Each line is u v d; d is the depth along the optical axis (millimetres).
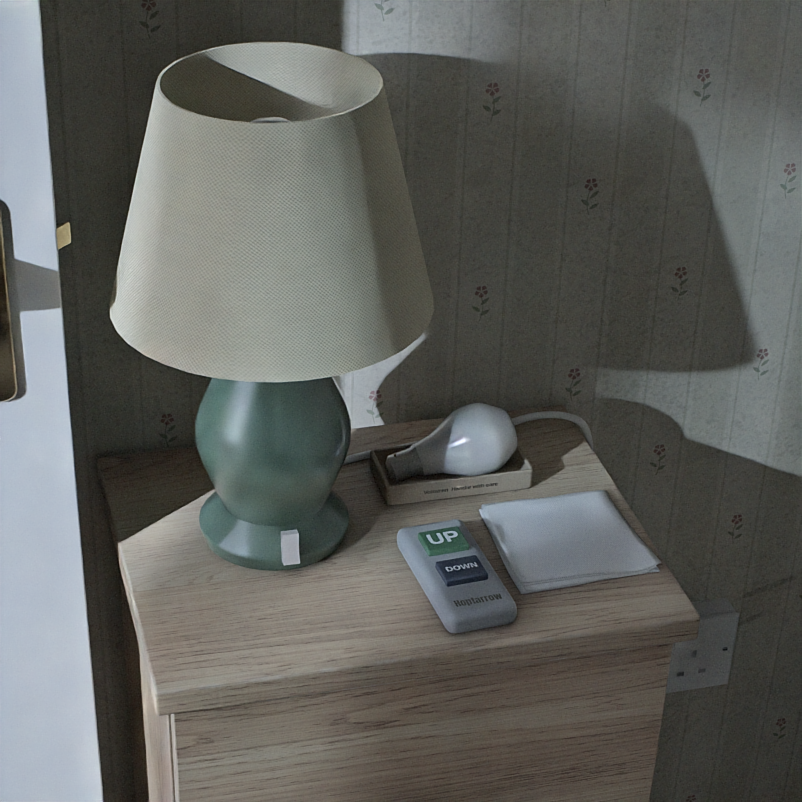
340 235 1220
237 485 1372
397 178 1254
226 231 1210
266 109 1342
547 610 1369
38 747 1509
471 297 1547
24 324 1289
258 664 1319
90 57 1358
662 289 1582
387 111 1241
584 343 1597
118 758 1752
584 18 1423
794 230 1576
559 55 1437
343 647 1334
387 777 1403
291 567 1409
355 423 1594
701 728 1898
